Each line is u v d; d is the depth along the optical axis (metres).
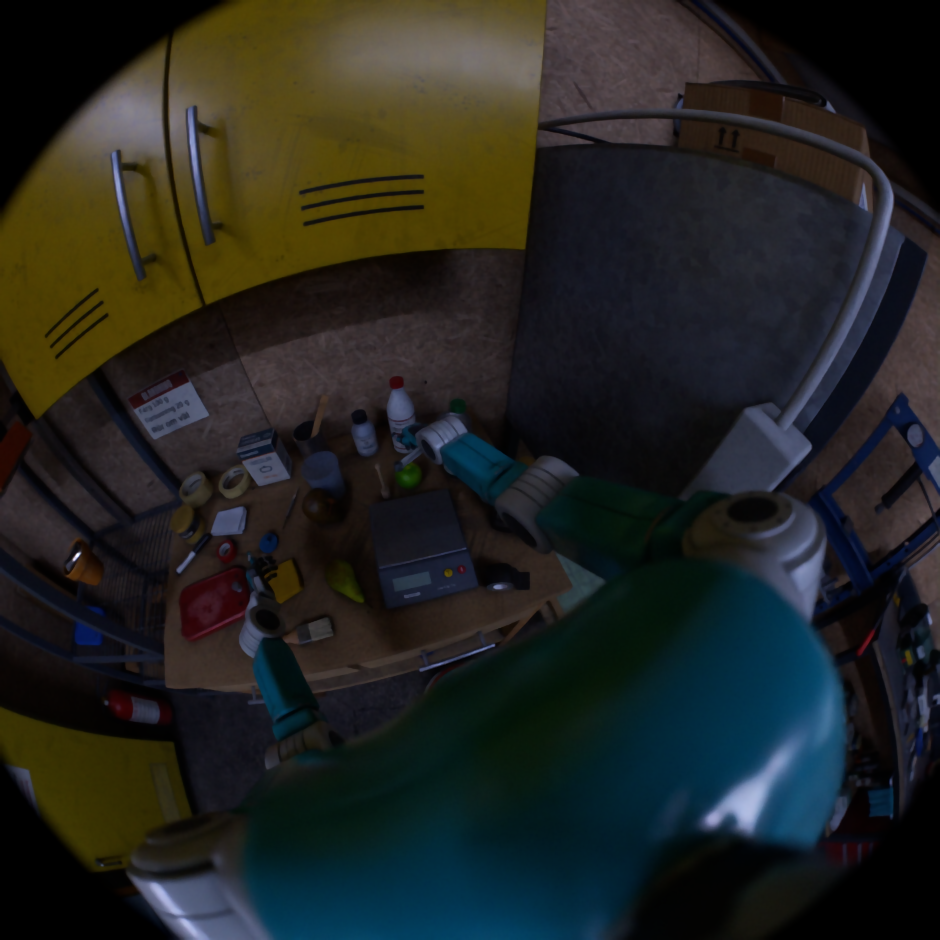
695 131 0.138
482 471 0.368
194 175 0.099
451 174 0.232
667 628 0.057
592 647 0.063
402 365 0.726
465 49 0.089
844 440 0.787
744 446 0.216
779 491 0.198
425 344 0.703
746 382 0.258
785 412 0.186
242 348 0.513
